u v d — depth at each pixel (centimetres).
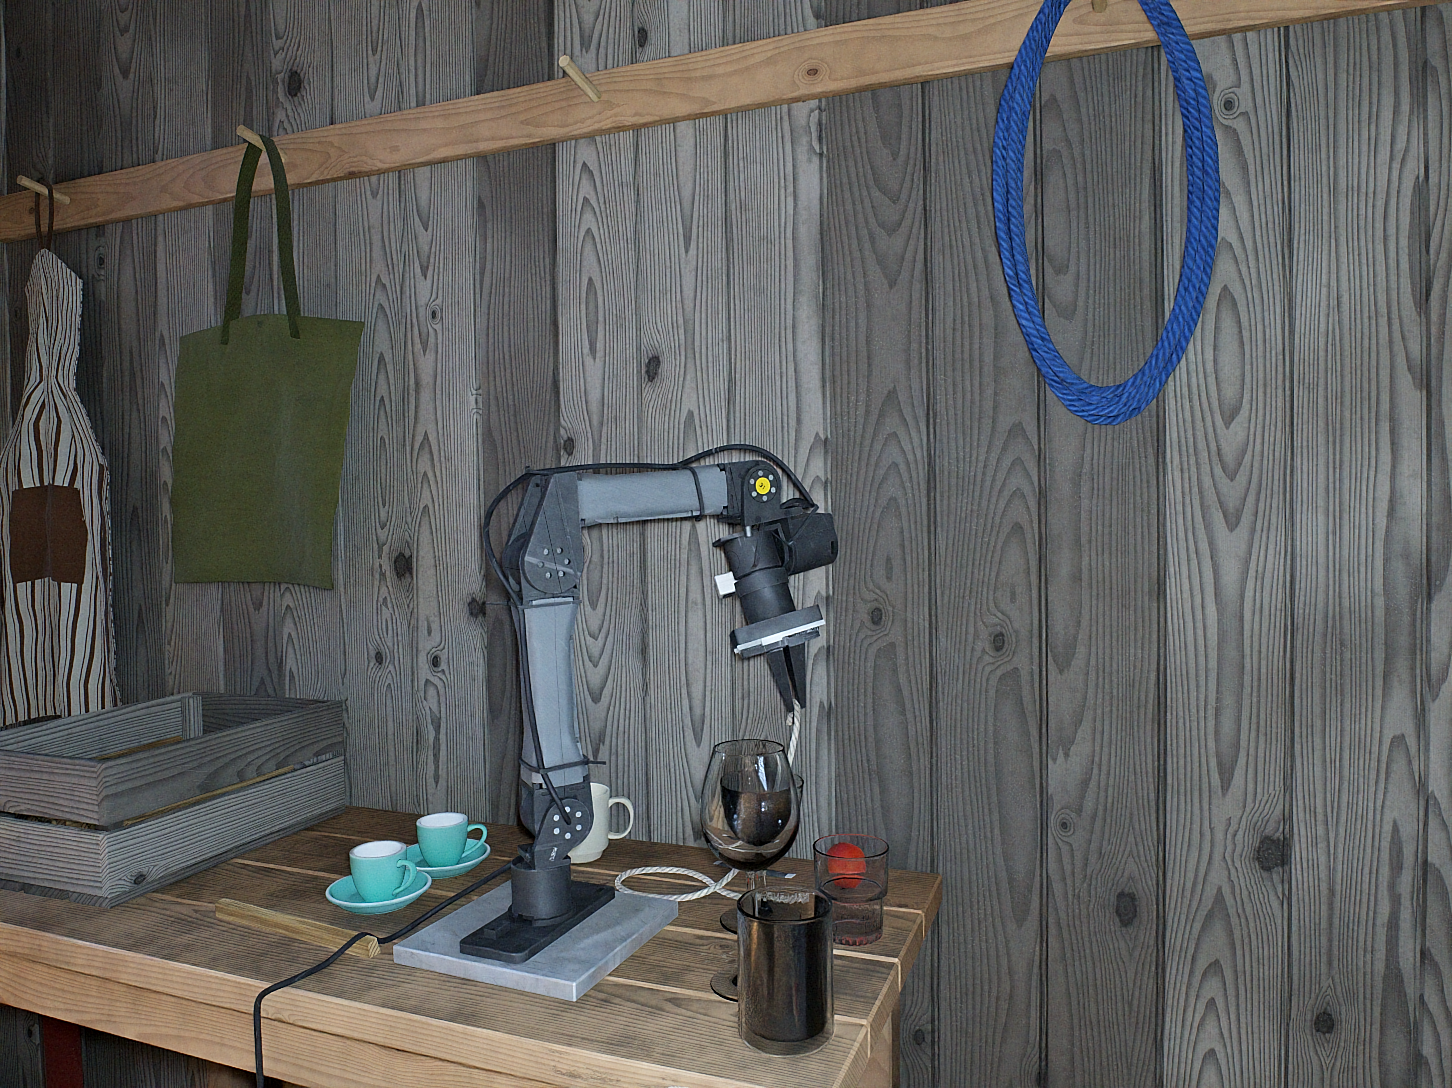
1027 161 117.5
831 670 128.9
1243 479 110.4
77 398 166.5
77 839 115.2
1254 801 110.9
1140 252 113.4
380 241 151.5
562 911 103.1
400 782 153.2
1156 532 113.8
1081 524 116.7
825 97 125.7
